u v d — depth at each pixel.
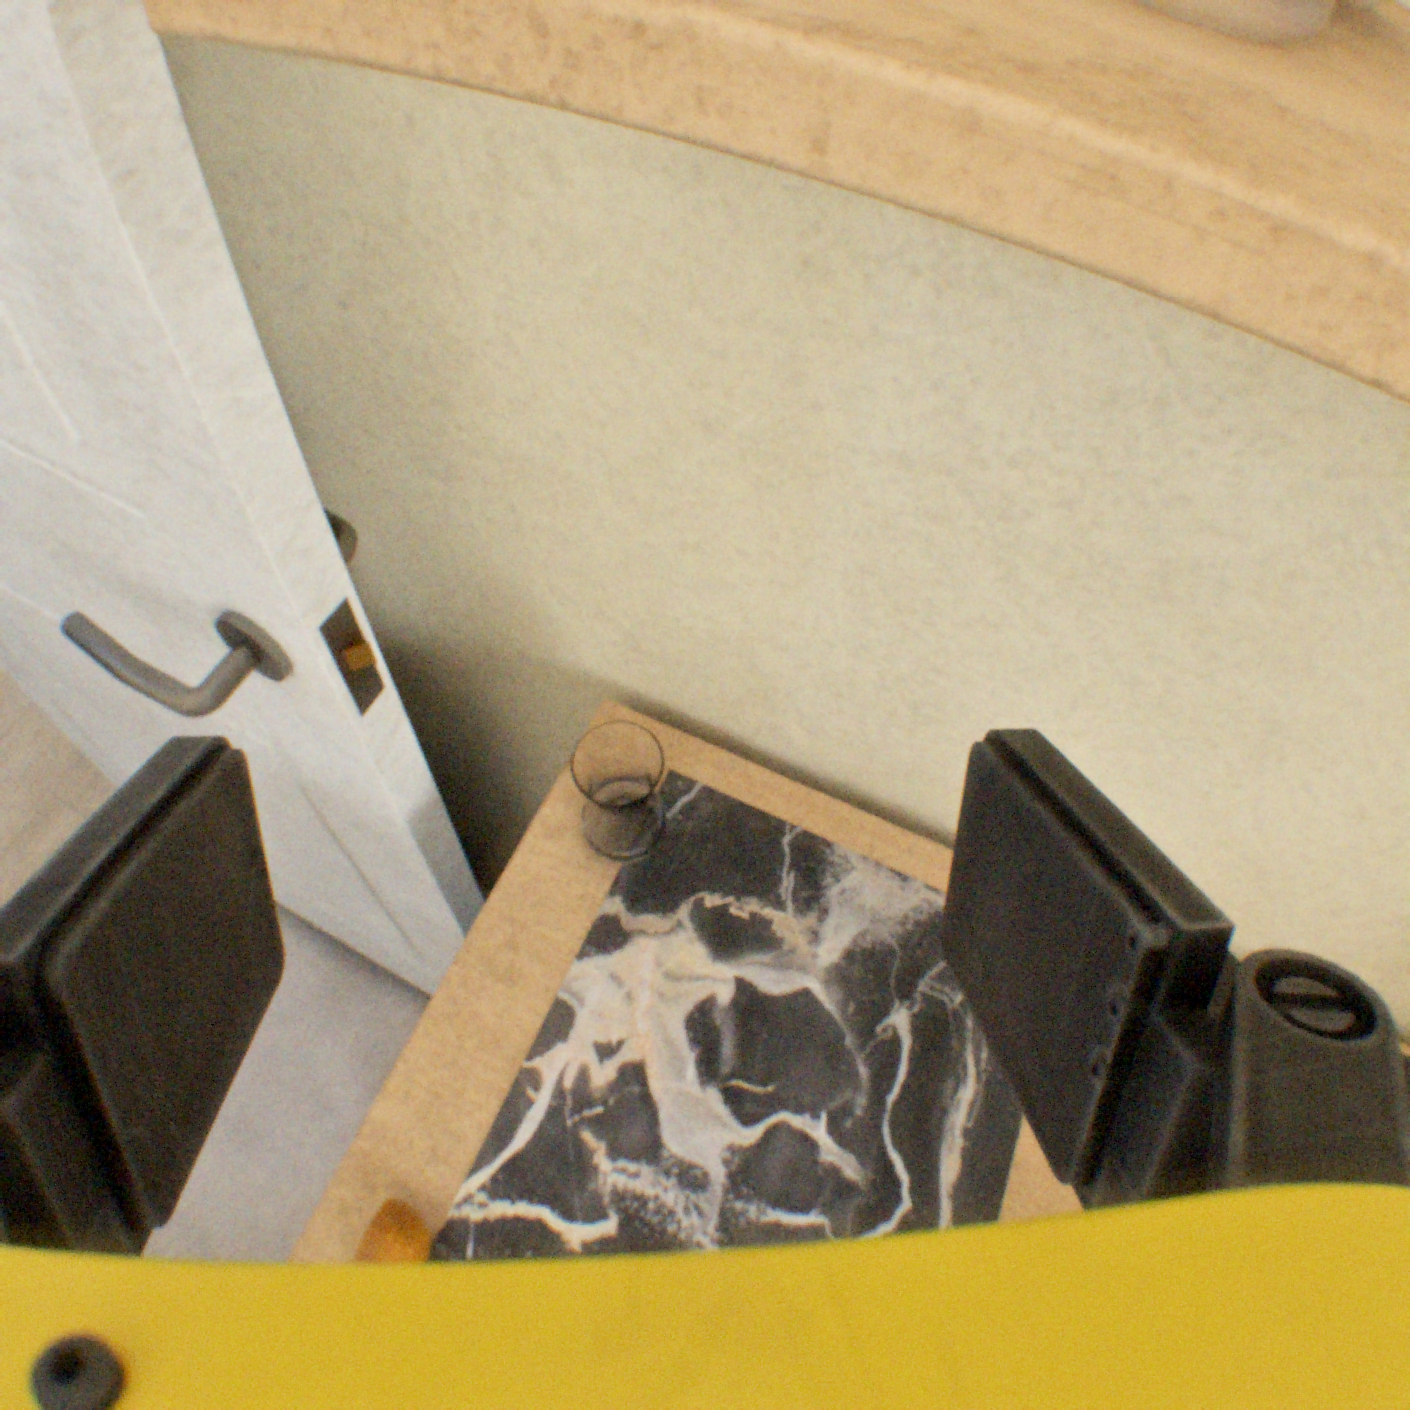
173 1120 0.072
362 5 0.133
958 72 0.112
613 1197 0.507
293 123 0.419
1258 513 0.367
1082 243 0.119
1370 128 0.125
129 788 0.077
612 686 0.723
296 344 0.556
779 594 0.546
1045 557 0.438
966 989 0.101
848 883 0.624
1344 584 0.372
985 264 0.339
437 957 1.060
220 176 0.466
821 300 0.383
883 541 0.476
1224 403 0.338
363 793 0.646
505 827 1.116
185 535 0.438
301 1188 1.217
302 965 1.391
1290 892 0.552
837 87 0.117
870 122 0.118
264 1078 1.293
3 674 1.627
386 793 0.617
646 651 0.660
